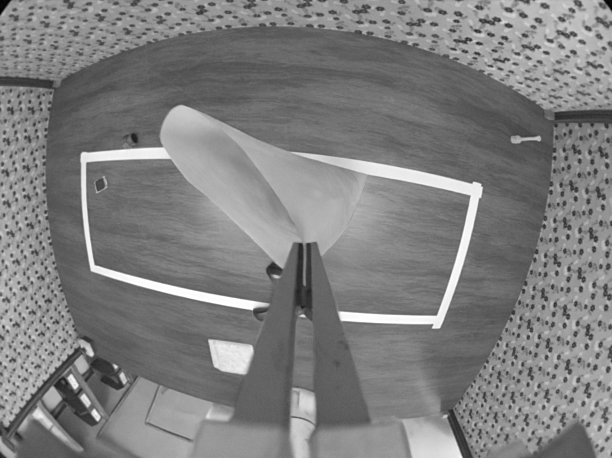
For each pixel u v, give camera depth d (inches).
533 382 16.07
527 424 13.64
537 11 4.60
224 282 23.98
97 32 10.78
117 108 18.97
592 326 10.18
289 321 2.20
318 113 19.12
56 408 26.44
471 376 27.39
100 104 18.71
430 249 22.06
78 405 28.62
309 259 3.45
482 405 23.42
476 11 8.27
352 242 22.20
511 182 19.54
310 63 17.79
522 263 22.01
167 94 18.73
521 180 19.35
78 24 7.88
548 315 17.29
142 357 28.87
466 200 20.49
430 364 26.41
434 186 20.34
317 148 20.00
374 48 17.01
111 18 9.67
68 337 26.95
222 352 26.50
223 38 17.06
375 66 17.56
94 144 20.12
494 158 19.05
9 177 13.69
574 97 10.09
